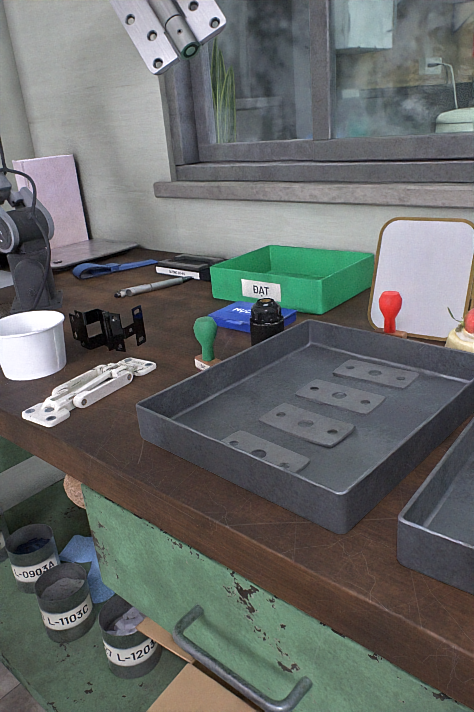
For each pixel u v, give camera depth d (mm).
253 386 595
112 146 1258
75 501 1477
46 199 1316
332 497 375
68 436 539
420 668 323
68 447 528
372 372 601
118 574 627
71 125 1327
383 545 373
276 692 494
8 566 1357
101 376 632
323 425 505
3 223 879
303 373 613
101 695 1030
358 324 745
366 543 376
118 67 1162
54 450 551
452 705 359
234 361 595
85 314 724
